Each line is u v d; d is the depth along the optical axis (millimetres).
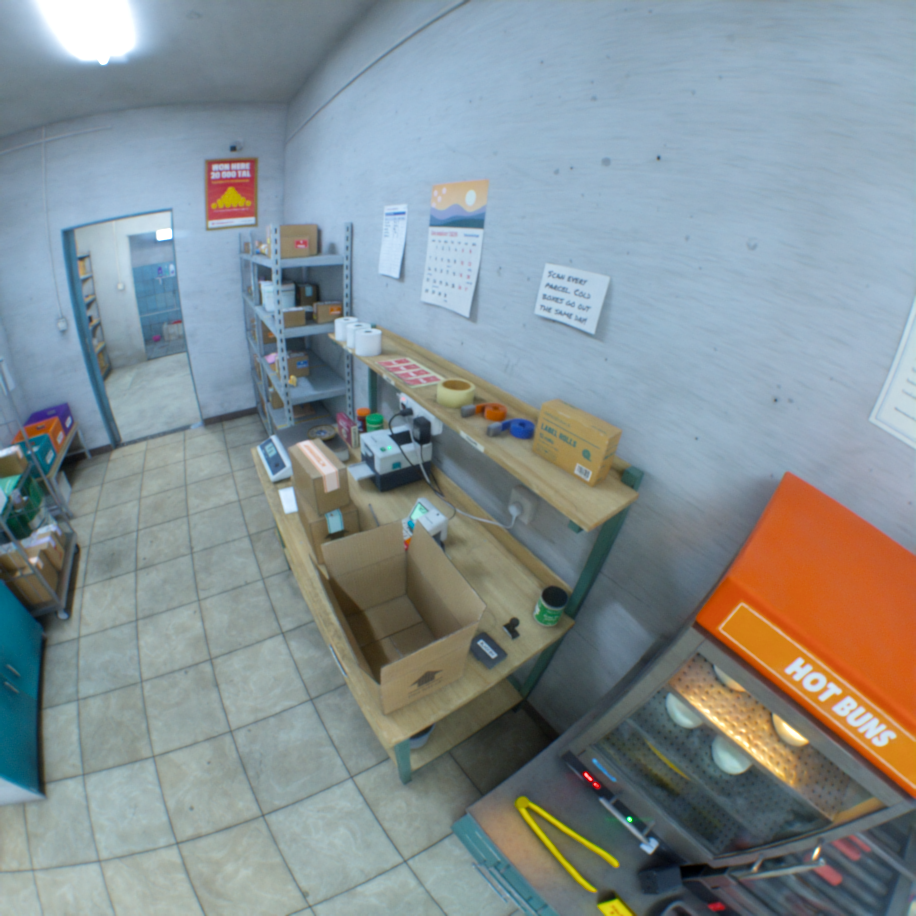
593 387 834
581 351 834
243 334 3120
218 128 2026
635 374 735
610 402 806
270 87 1821
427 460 1472
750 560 307
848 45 160
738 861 259
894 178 223
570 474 779
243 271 2813
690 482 685
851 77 191
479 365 1154
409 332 1452
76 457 2504
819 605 251
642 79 470
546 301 861
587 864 427
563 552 1051
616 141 579
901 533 342
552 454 802
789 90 285
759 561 306
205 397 3162
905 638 195
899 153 197
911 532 327
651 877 360
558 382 917
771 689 253
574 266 777
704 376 610
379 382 1805
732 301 525
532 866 432
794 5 179
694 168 485
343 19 1088
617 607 920
